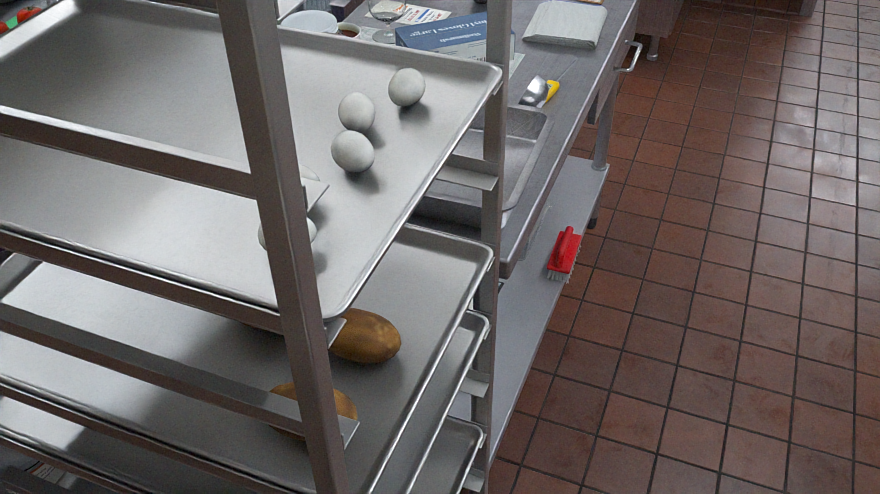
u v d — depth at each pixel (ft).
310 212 2.662
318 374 2.203
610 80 6.612
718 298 8.208
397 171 2.827
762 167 9.875
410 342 3.513
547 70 5.817
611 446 6.887
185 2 1.646
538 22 6.269
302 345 2.118
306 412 2.325
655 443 6.903
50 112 3.153
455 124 3.047
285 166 1.755
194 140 2.990
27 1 11.845
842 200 9.371
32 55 3.510
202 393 2.662
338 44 3.426
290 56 3.464
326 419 2.338
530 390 7.353
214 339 3.541
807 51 12.073
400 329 3.572
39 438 3.734
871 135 10.376
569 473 6.695
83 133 2.040
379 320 3.381
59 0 3.748
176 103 3.189
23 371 3.415
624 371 7.502
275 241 1.889
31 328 2.850
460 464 4.722
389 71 3.355
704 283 8.365
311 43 3.469
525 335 6.757
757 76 11.531
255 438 3.148
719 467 6.723
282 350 3.488
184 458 3.037
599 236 8.955
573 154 10.130
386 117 3.090
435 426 3.676
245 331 3.574
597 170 8.471
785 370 7.483
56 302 3.724
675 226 9.059
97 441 3.720
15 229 2.500
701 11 13.118
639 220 9.143
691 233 8.964
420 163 2.861
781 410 7.141
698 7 13.243
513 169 4.894
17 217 2.663
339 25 5.991
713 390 7.320
